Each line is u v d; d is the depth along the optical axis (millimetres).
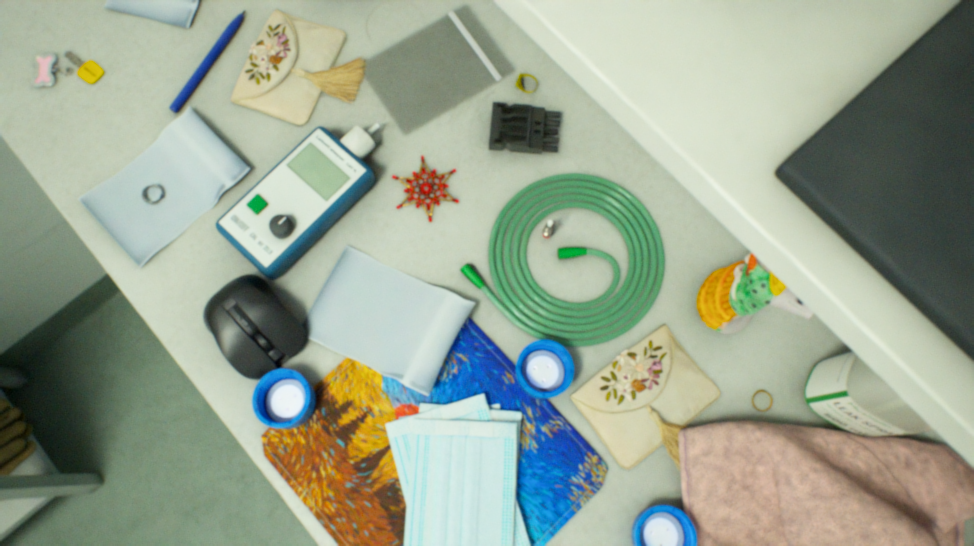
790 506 620
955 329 280
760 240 307
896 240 288
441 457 663
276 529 1497
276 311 687
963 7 316
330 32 800
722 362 707
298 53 788
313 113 778
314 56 788
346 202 725
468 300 723
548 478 676
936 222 290
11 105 781
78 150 767
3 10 812
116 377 1580
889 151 298
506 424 672
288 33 792
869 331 290
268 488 1518
